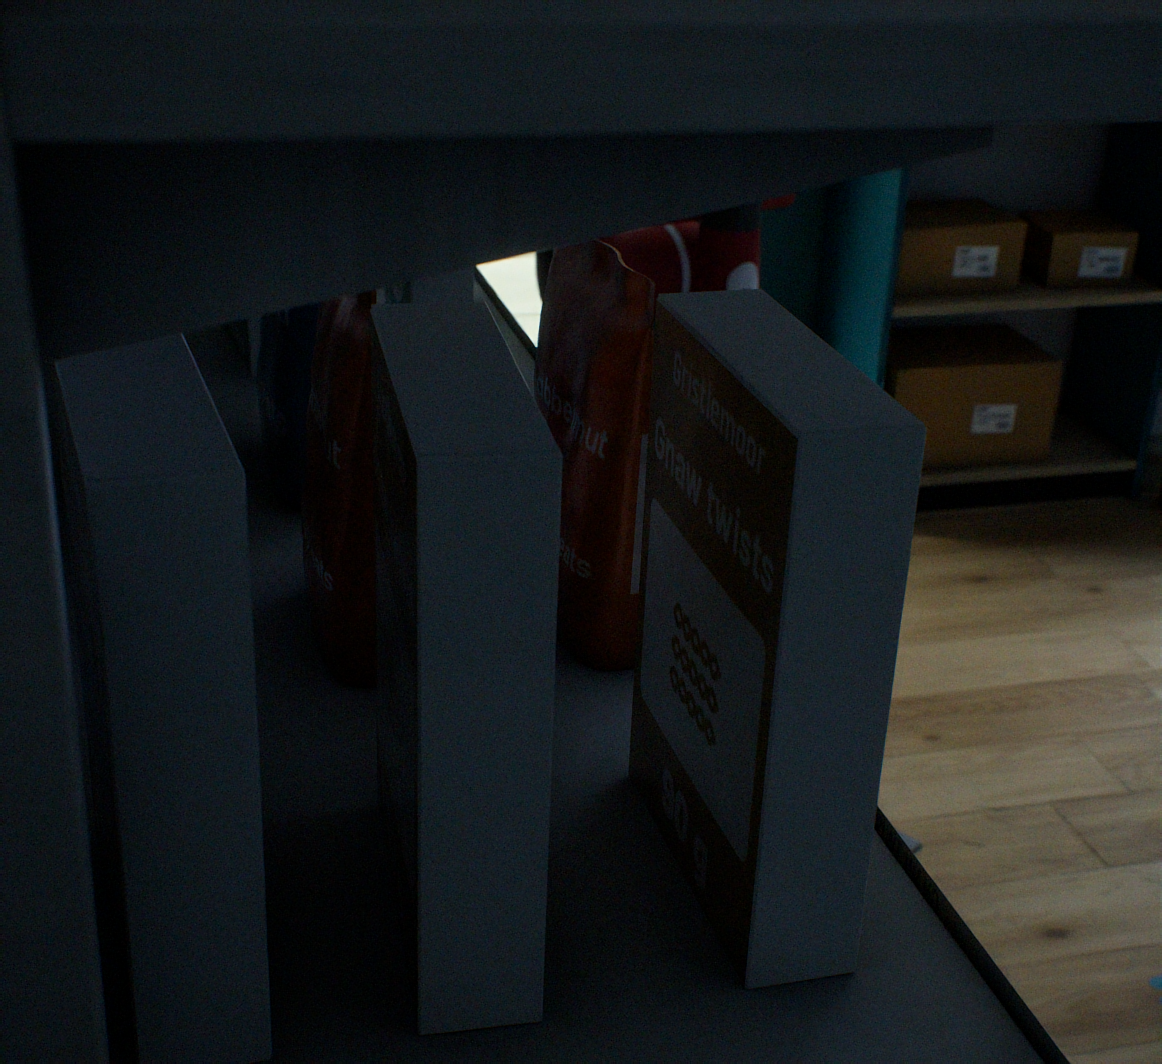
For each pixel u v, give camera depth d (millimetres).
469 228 377
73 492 479
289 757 666
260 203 363
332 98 323
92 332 365
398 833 555
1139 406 4020
